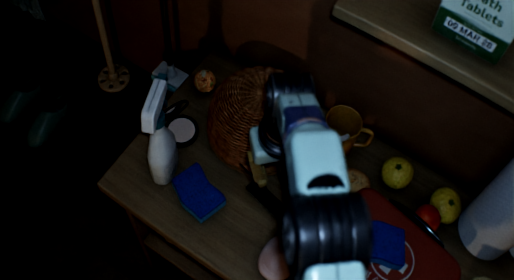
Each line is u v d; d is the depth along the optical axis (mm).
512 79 544
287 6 867
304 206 359
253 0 908
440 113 824
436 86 787
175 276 1444
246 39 1007
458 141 843
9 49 2071
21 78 1935
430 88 798
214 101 899
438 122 842
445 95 788
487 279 725
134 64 1393
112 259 1550
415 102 844
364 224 351
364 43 820
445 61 552
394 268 718
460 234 847
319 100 1009
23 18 1671
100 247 1570
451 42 573
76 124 1796
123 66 1400
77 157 1767
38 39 1725
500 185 715
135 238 1600
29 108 1838
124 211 1655
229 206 863
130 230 1615
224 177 897
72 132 1796
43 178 1705
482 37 538
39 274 1495
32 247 1548
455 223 865
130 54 1363
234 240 826
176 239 821
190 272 1126
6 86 1947
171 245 1163
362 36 811
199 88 983
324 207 359
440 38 575
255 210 862
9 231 1574
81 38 1485
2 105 1776
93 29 1390
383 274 720
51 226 1599
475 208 798
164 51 1239
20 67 2013
